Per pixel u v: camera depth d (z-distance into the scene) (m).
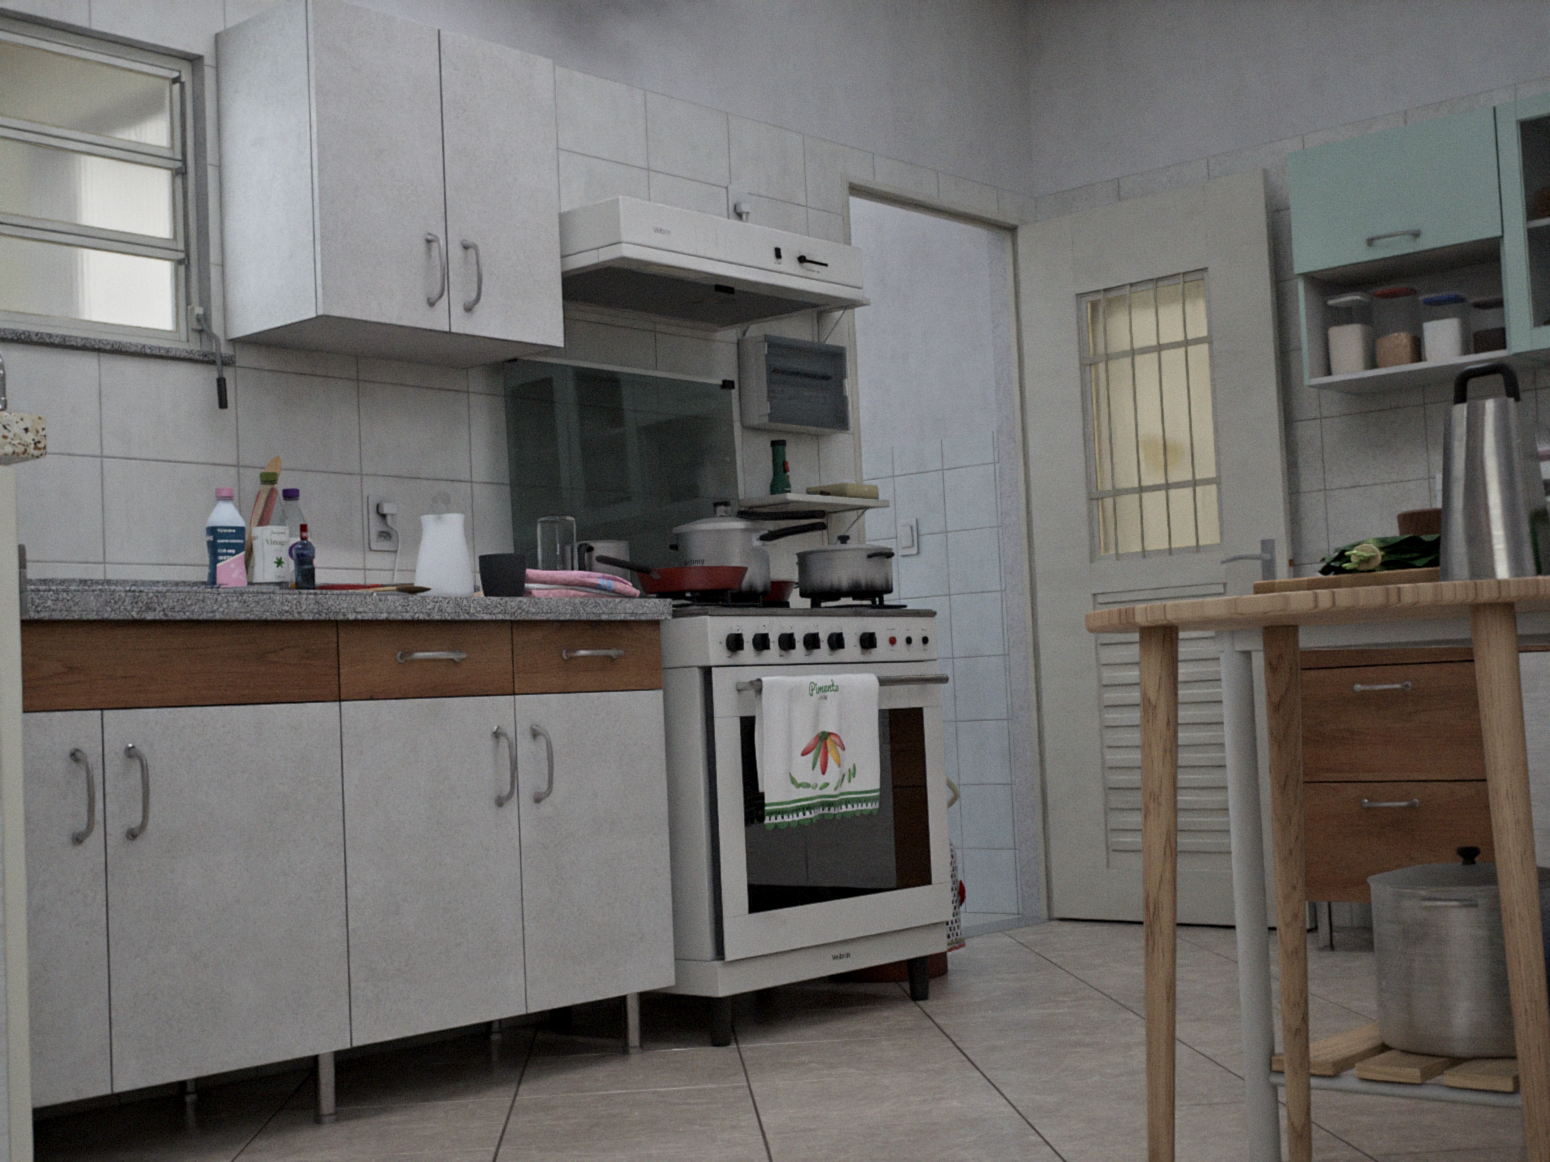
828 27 5.603
